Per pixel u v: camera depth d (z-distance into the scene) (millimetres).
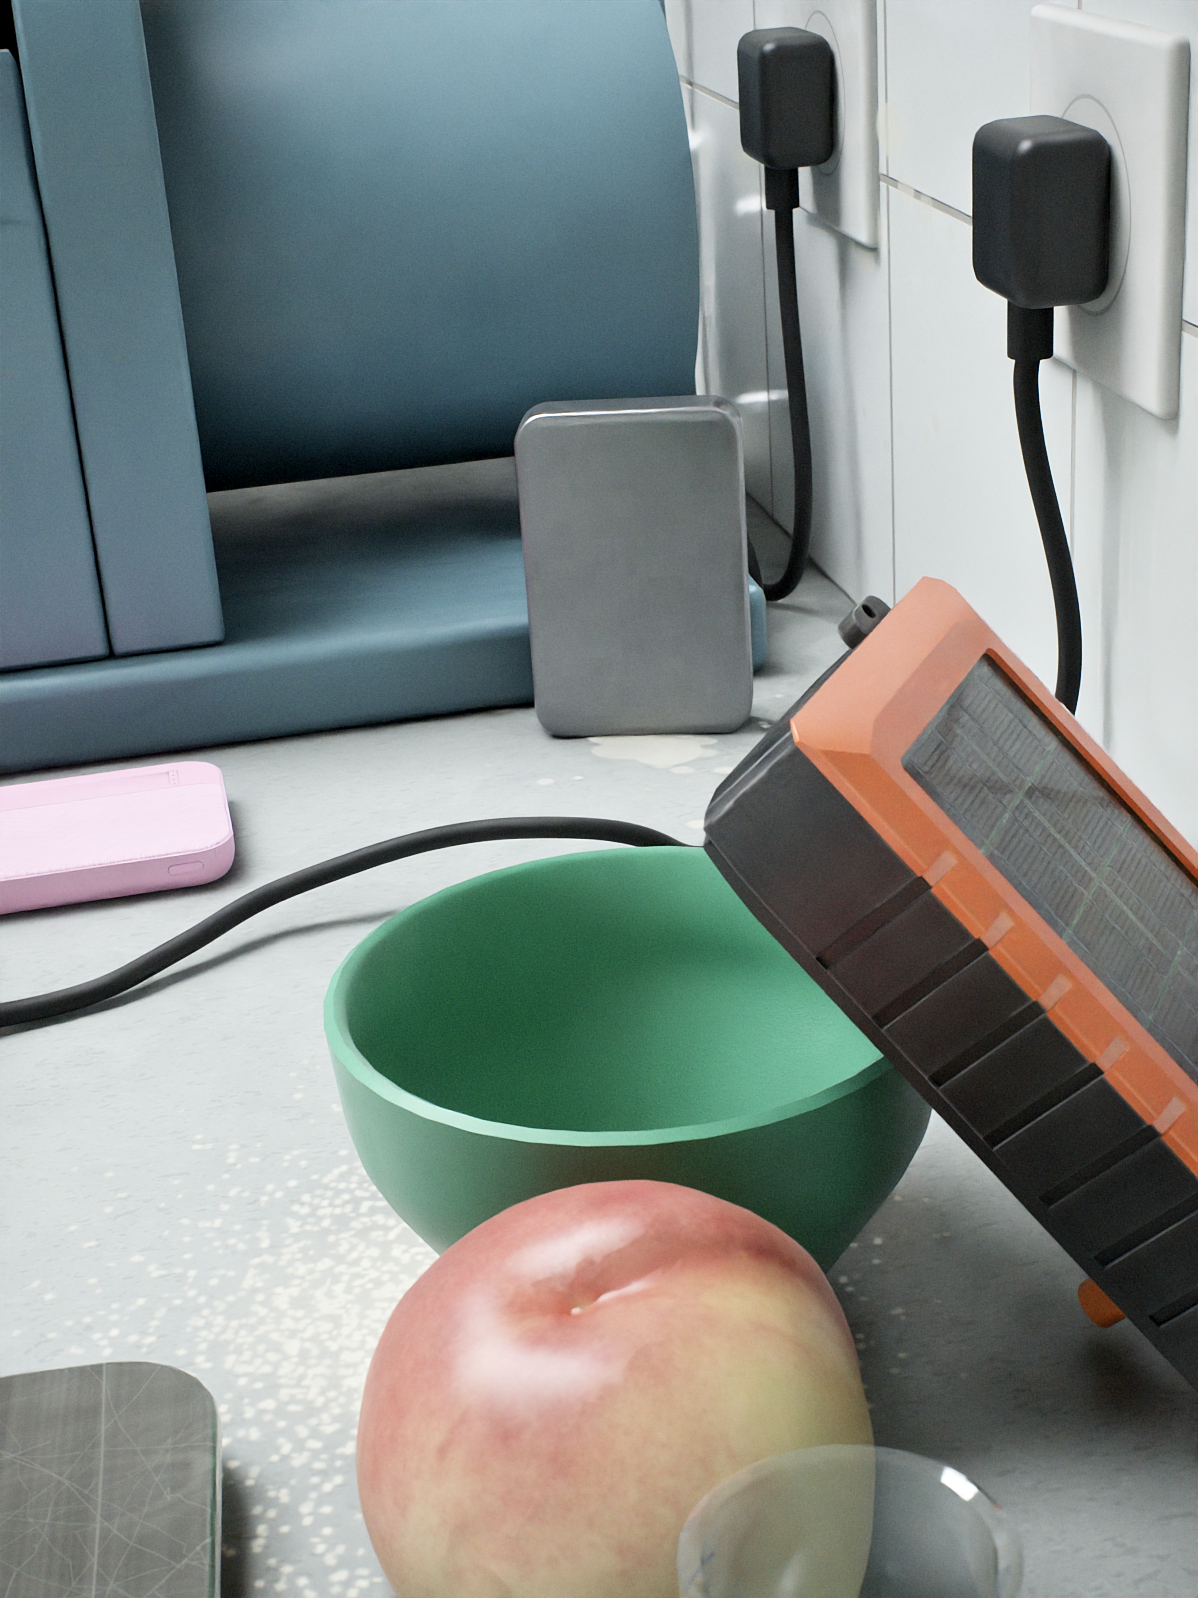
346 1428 442
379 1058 473
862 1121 416
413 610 765
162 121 762
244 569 815
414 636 748
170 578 734
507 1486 334
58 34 676
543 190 779
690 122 968
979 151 567
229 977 608
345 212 769
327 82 773
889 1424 433
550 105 780
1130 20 544
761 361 910
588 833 635
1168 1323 400
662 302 801
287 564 817
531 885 500
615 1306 352
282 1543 414
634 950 508
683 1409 335
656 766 714
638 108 784
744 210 904
